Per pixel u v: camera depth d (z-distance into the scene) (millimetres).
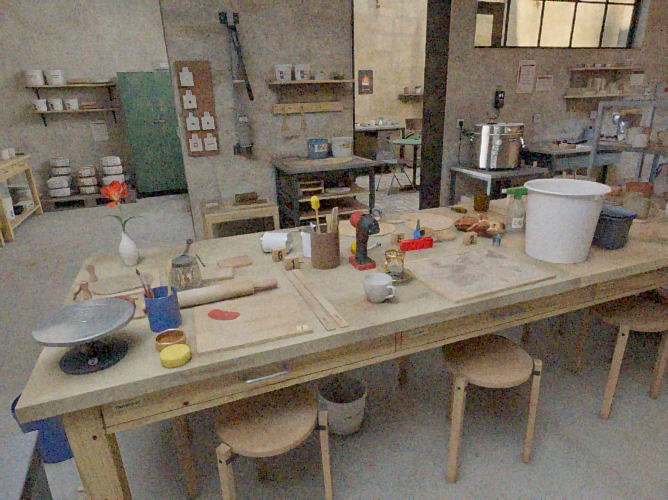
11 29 5735
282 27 3207
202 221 3451
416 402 2000
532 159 4119
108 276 1550
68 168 6321
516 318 1428
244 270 1562
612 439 1752
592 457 1669
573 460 1659
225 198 3459
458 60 3821
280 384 1163
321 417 1286
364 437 1806
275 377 1150
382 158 7830
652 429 1796
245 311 1235
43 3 5770
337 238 1527
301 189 3187
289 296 1319
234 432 1235
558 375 2155
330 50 3390
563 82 4324
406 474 1623
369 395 2058
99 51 6162
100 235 4731
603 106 2408
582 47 4415
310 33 3297
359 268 1519
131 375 980
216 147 3272
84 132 6414
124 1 6084
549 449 1714
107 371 998
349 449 1747
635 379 2106
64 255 4135
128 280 1470
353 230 1971
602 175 4917
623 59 4516
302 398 1365
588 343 2417
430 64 3996
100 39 6122
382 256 1651
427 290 1353
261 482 1610
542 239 1531
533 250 1579
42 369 1014
